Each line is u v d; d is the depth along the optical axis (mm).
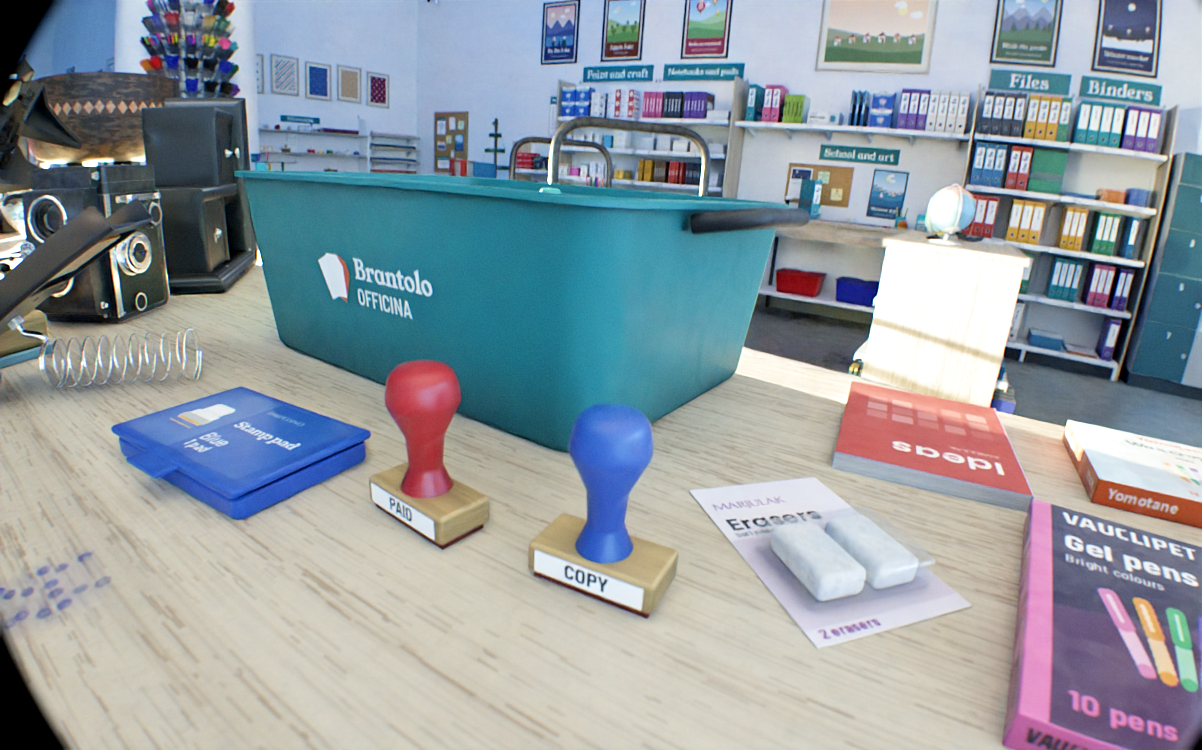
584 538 215
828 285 5528
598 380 304
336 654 178
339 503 261
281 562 217
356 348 403
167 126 650
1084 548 237
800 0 5056
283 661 172
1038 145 4239
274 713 153
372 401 377
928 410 409
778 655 194
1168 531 280
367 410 362
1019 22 4241
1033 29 4203
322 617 193
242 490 235
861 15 4828
